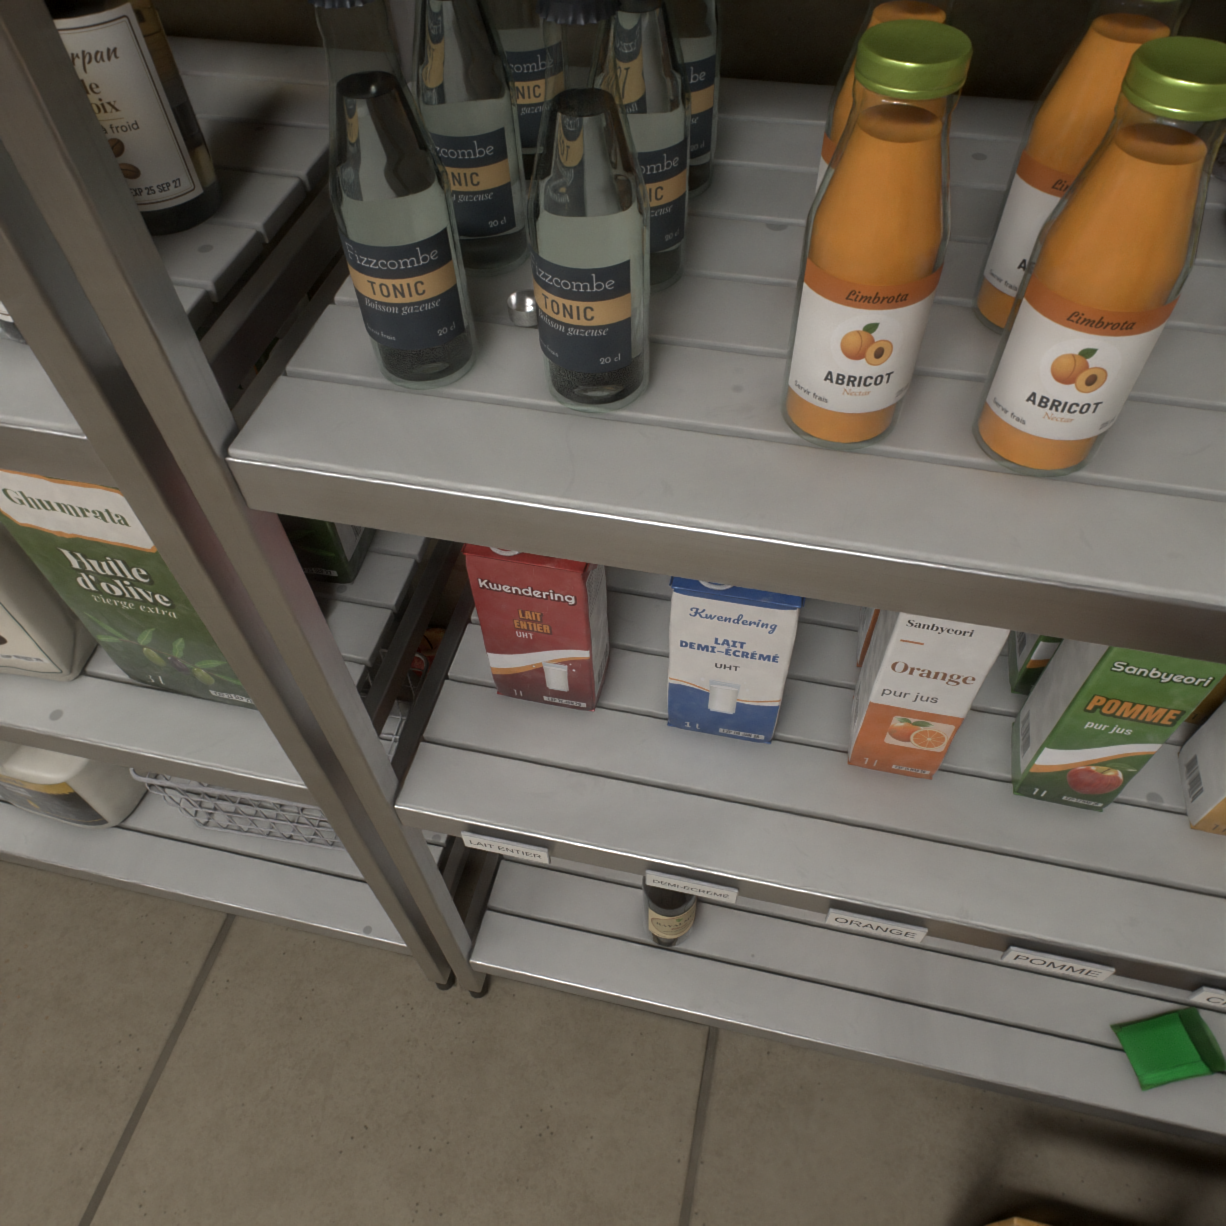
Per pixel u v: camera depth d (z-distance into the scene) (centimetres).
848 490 41.9
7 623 75.2
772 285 52.4
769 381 46.6
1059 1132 108.2
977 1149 107.3
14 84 31.0
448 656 84.6
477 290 52.0
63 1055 115.9
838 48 65.7
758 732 75.7
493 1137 109.2
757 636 65.5
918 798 73.7
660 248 49.1
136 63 49.3
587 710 79.2
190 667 76.5
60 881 129.7
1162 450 43.0
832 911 69.4
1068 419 39.1
